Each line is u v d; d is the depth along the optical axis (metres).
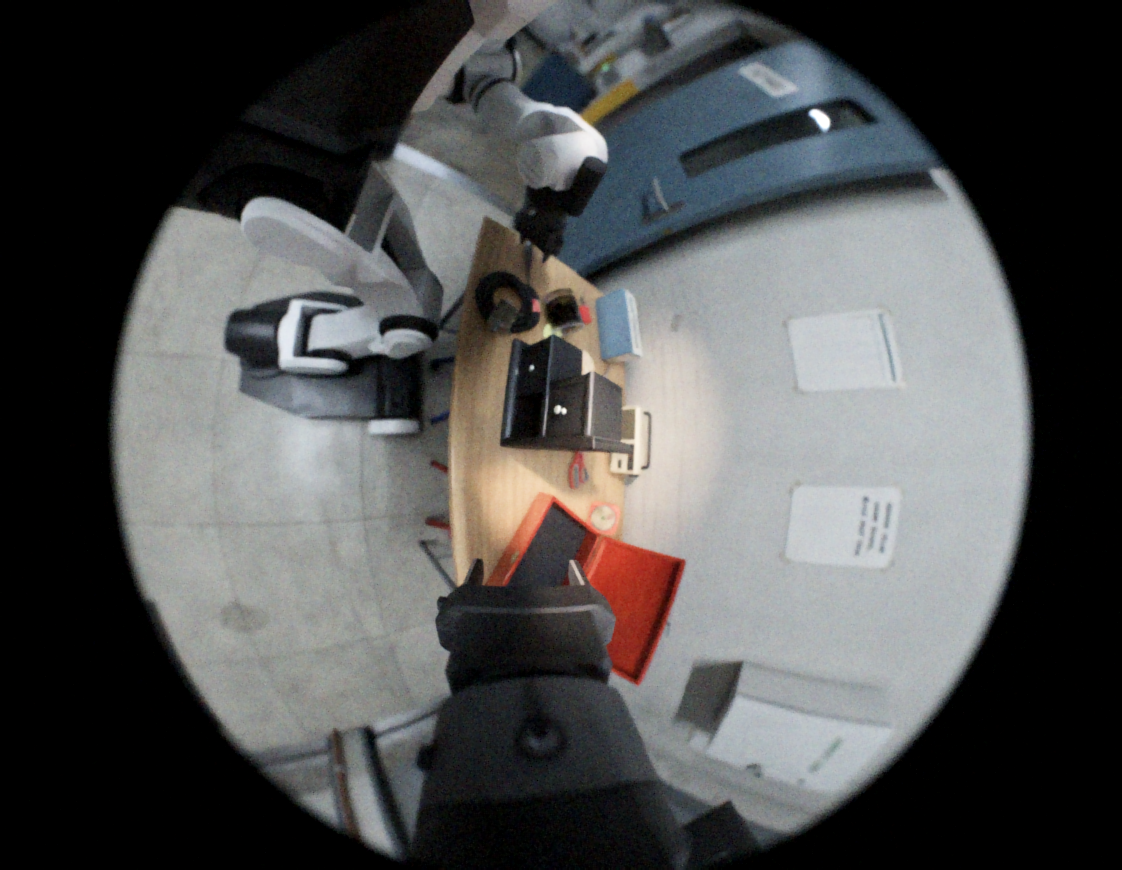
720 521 0.581
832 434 0.386
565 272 0.600
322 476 0.607
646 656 0.360
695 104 0.358
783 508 0.462
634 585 0.488
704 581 0.586
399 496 0.834
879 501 0.284
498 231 0.429
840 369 0.367
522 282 0.453
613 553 0.573
